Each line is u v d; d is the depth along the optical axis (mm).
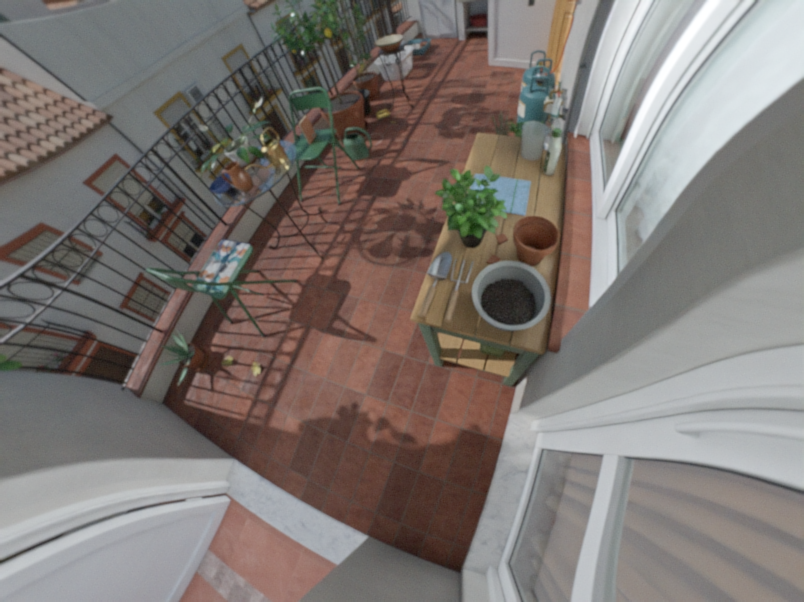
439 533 1195
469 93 2729
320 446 1484
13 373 1182
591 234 898
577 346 595
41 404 1008
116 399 1386
